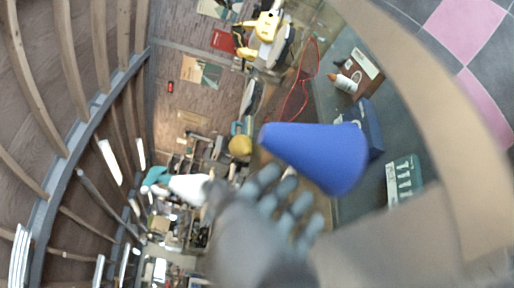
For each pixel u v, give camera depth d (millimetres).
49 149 1533
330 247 168
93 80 2186
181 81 4106
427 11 867
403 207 112
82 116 2056
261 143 171
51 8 869
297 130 168
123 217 4946
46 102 1321
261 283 61
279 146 166
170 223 6575
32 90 936
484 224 51
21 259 720
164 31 3163
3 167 769
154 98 4516
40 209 1340
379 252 117
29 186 1103
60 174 1687
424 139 110
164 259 7939
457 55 672
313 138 166
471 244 55
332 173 168
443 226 78
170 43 3349
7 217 774
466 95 79
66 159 1801
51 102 1409
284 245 74
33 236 1136
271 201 186
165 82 4128
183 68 3832
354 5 228
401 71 140
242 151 510
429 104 109
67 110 1766
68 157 1768
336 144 166
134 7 2428
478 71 541
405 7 1078
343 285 133
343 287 132
